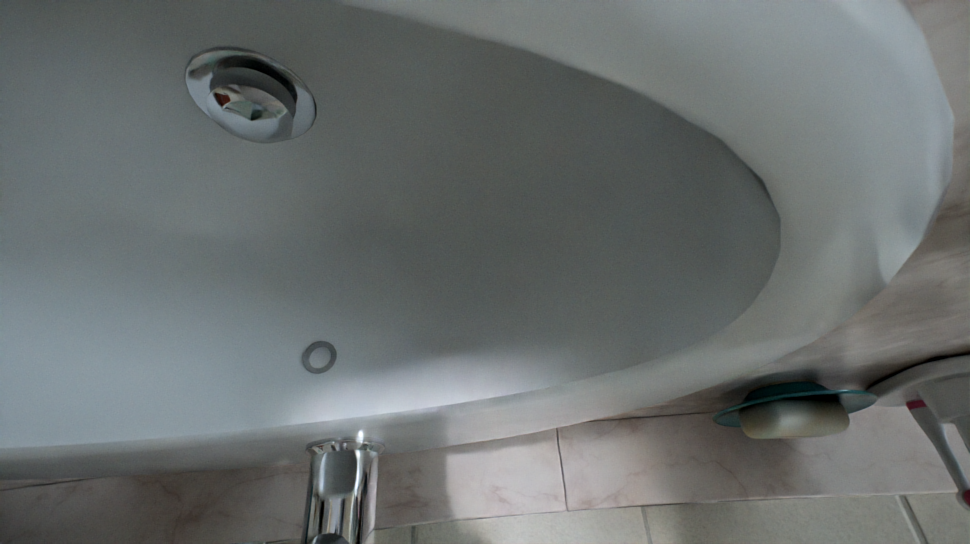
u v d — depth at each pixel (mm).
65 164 326
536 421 354
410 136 322
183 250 366
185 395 331
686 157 234
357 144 326
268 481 468
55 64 271
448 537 450
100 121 302
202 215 365
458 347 325
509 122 313
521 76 284
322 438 346
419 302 344
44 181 334
